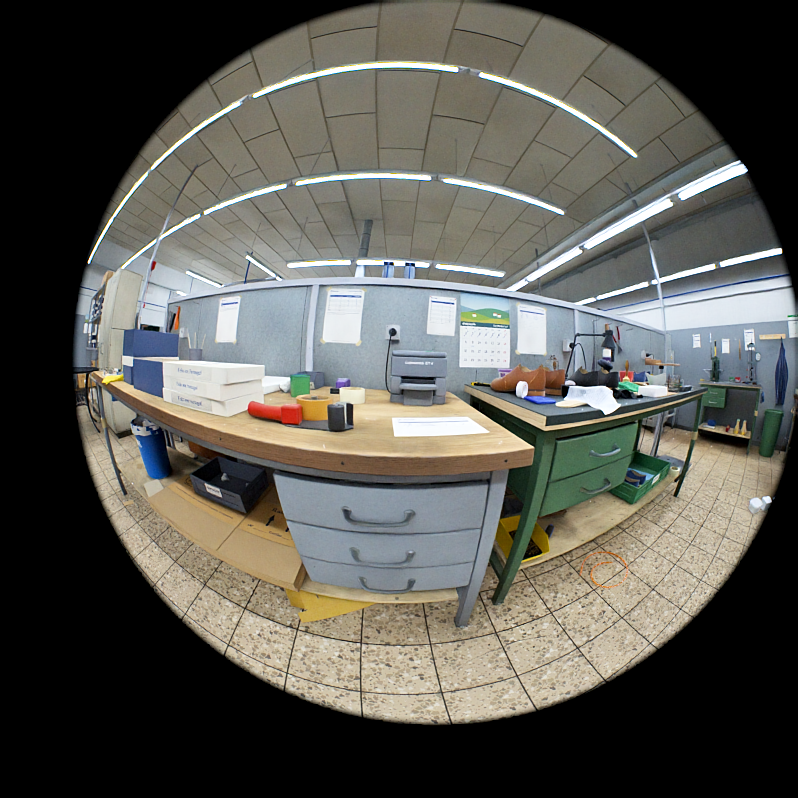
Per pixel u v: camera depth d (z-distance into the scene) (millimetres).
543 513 516
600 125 628
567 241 3267
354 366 1143
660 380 645
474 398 1111
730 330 1113
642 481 866
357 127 1445
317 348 1110
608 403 522
